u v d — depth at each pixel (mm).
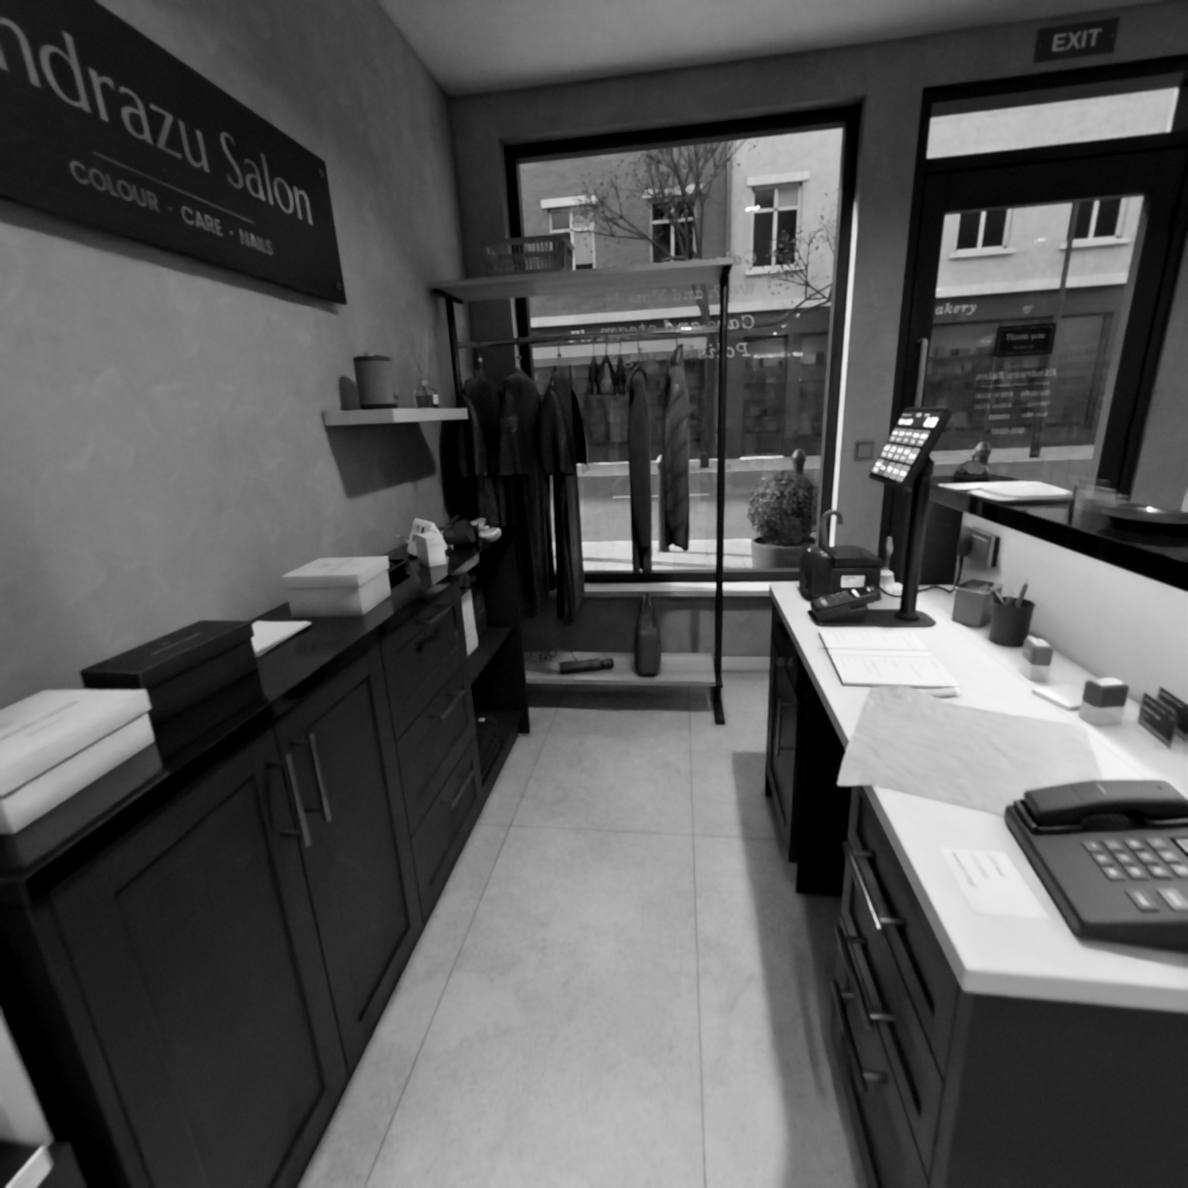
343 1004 1165
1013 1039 626
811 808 1615
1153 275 2444
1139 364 2537
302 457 1565
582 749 2478
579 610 3167
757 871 1789
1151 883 649
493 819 2075
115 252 1054
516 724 2476
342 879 1174
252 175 1339
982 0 2127
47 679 938
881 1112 933
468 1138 1166
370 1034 1366
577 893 1739
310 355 1602
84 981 664
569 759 2411
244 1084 914
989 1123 662
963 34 2292
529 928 1629
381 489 1977
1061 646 1317
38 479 926
